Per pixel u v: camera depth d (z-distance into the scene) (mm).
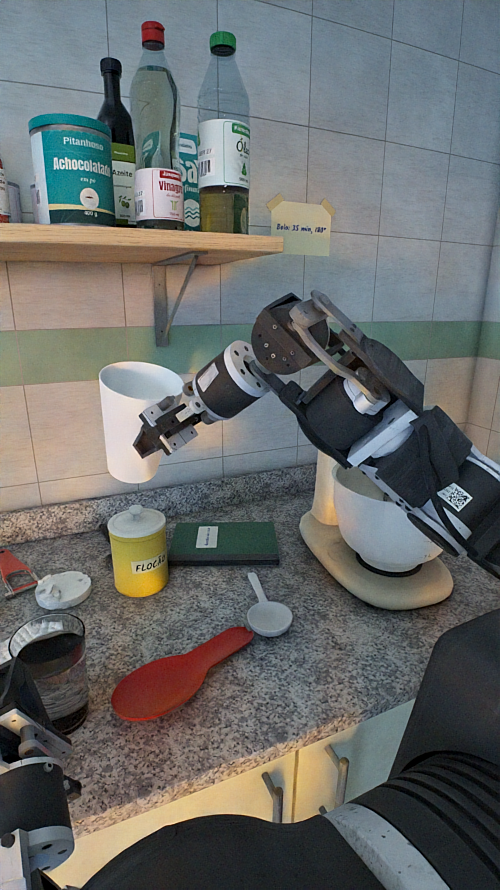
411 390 364
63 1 692
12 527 892
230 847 122
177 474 1025
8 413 846
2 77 693
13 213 669
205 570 826
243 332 989
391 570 748
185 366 959
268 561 837
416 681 582
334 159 955
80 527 949
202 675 570
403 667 606
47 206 556
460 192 1110
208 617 703
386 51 929
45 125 526
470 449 375
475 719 145
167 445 404
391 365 370
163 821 512
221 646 633
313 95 897
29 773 292
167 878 112
